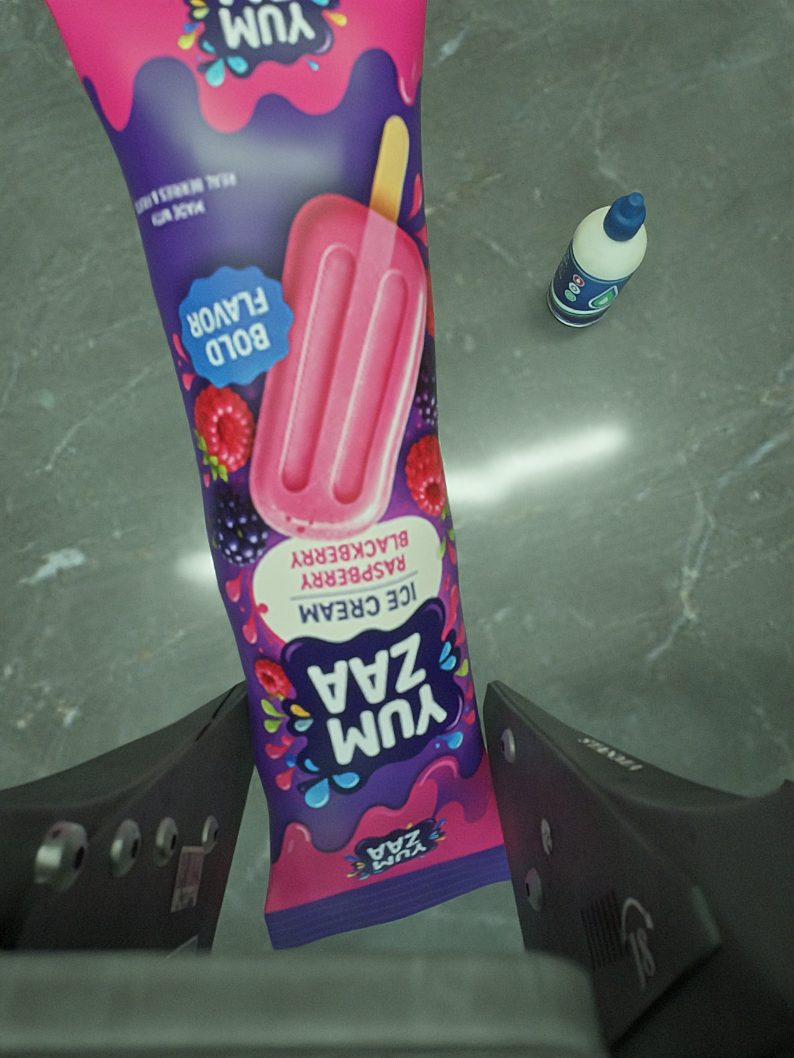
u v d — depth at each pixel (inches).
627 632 10.24
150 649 10.23
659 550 10.37
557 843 3.79
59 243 10.93
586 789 3.31
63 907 2.41
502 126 11.12
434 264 10.87
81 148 11.10
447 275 10.85
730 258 10.87
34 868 2.27
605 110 11.15
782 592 10.30
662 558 10.36
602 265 8.87
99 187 11.03
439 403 10.63
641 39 11.28
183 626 10.27
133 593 10.32
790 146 11.07
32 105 11.19
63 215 10.98
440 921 9.81
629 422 10.59
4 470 10.54
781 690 10.14
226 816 4.71
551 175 11.03
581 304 9.90
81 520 10.45
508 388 10.65
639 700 10.13
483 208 10.97
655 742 10.06
